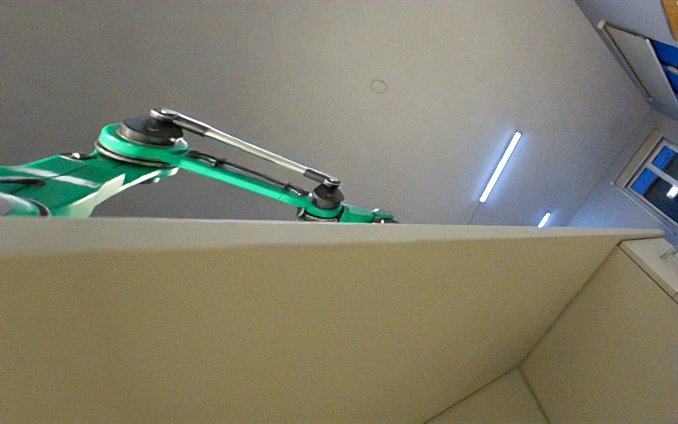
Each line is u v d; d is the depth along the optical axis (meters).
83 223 0.114
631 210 4.822
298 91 1.743
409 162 2.542
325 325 0.214
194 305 0.145
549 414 0.715
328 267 0.182
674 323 0.540
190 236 0.132
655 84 3.215
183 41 1.356
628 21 2.240
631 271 0.607
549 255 0.414
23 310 0.107
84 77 1.251
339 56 1.760
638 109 4.555
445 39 2.083
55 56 1.178
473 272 0.305
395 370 0.336
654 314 0.566
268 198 2.012
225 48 1.452
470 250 0.274
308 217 0.435
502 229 0.313
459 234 0.258
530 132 3.295
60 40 1.163
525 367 0.785
